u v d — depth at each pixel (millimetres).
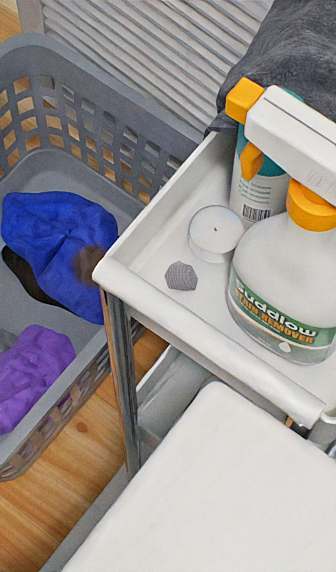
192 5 1088
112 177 1557
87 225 1375
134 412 848
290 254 559
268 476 435
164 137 1305
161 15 1166
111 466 1369
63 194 1415
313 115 485
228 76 709
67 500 1349
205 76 1194
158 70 1263
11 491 1353
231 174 729
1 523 1335
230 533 425
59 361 1347
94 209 1387
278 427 446
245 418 446
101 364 1425
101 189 1517
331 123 484
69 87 1374
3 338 1374
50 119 1600
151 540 423
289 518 428
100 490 1355
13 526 1333
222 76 1164
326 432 620
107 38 1292
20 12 1421
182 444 441
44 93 1415
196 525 426
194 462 438
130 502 430
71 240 1358
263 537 424
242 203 681
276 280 587
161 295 596
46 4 1349
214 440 442
